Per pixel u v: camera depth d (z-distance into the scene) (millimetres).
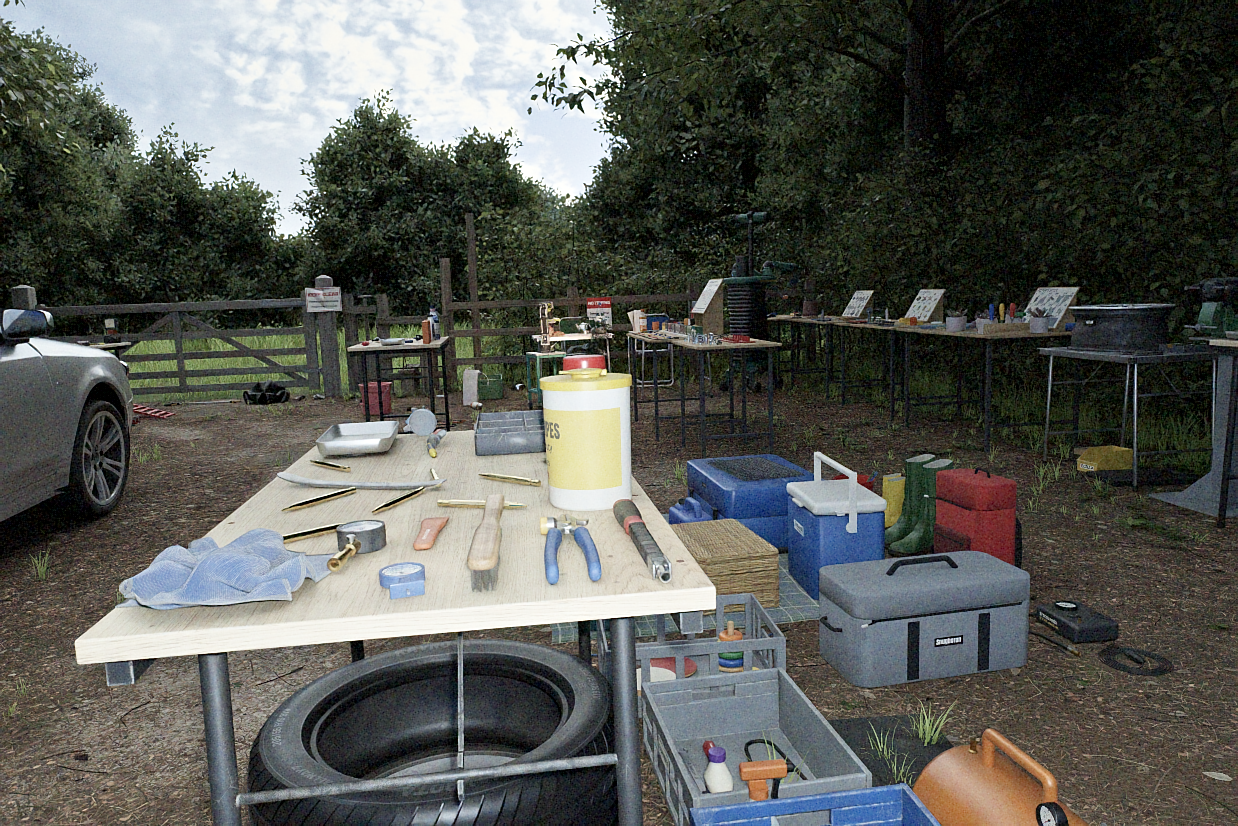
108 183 42992
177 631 798
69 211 21593
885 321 7182
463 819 1194
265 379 12814
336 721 1668
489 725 1792
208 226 24754
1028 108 12268
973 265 8270
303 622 812
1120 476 4669
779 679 2151
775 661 2376
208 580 865
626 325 10782
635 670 958
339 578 934
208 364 15729
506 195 25515
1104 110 10694
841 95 15636
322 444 1632
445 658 1702
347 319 10345
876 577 2501
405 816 1187
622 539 1041
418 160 24935
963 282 8516
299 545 1067
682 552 981
